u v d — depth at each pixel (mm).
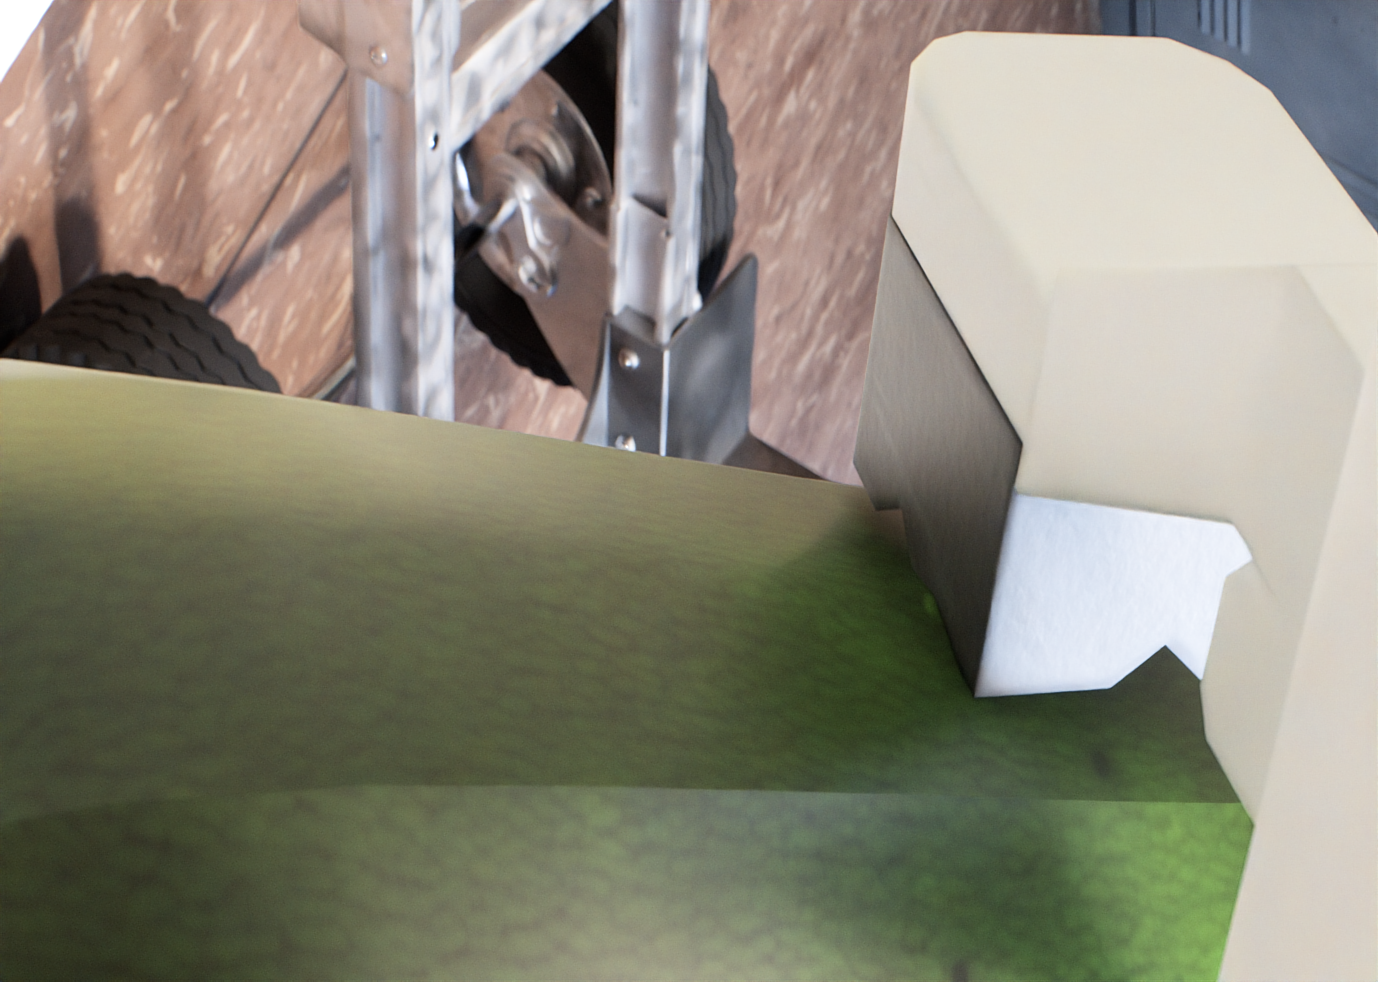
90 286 1864
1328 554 91
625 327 2093
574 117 2141
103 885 95
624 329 2093
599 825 111
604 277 2142
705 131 2130
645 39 2004
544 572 116
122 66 1930
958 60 135
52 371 114
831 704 124
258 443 113
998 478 128
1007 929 128
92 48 1898
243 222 2100
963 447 130
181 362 1812
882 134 3024
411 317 1794
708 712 118
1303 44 3297
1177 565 132
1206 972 137
